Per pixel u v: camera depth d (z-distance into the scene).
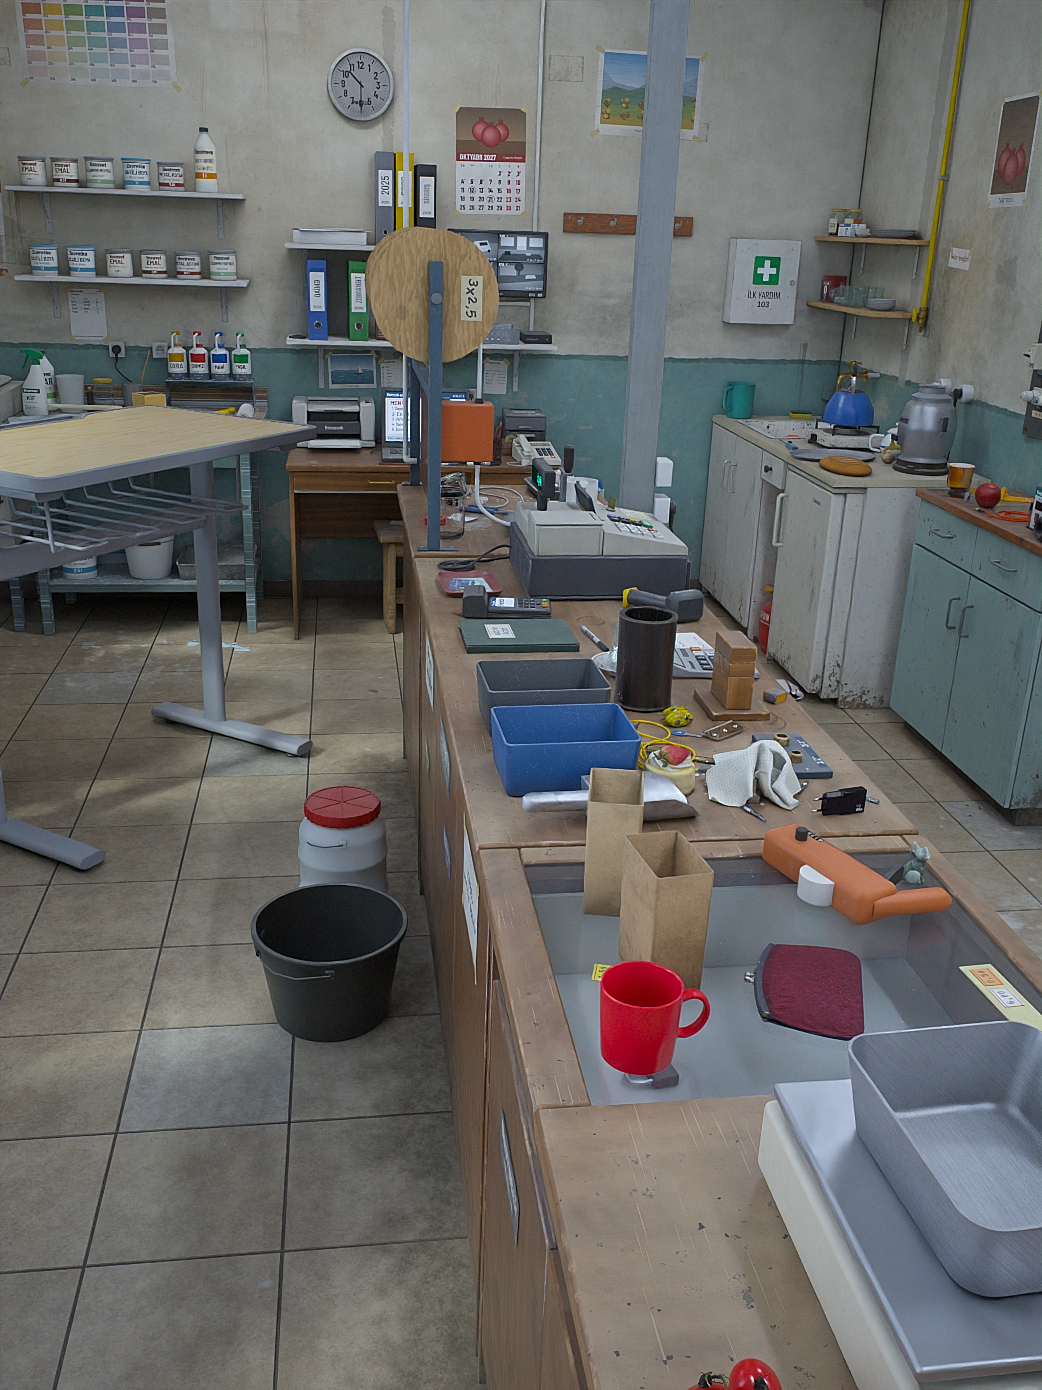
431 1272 2.130
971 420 4.628
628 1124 1.138
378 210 5.077
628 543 2.690
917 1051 0.999
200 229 5.257
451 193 5.341
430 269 2.843
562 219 5.439
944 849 3.670
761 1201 1.053
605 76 5.259
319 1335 2.002
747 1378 0.839
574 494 3.524
